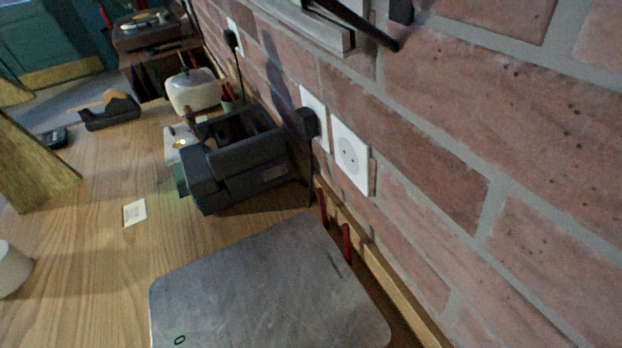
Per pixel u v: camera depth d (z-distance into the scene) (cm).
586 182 14.3
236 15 69.2
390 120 27.8
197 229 58.2
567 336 19.1
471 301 26.8
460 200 23.3
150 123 90.2
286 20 34.7
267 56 59.1
